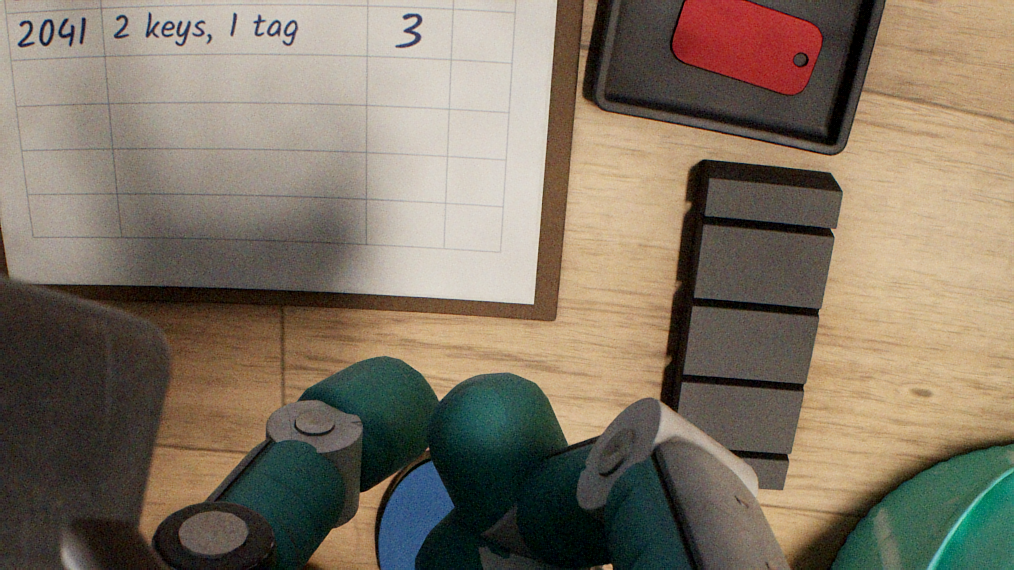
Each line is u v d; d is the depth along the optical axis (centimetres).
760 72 36.5
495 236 41.2
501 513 17.8
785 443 44.3
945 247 40.5
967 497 43.2
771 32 35.5
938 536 42.6
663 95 37.5
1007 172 38.3
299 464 18.1
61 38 36.8
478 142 38.9
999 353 43.1
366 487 20.2
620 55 36.7
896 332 42.9
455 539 18.9
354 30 36.5
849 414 45.5
